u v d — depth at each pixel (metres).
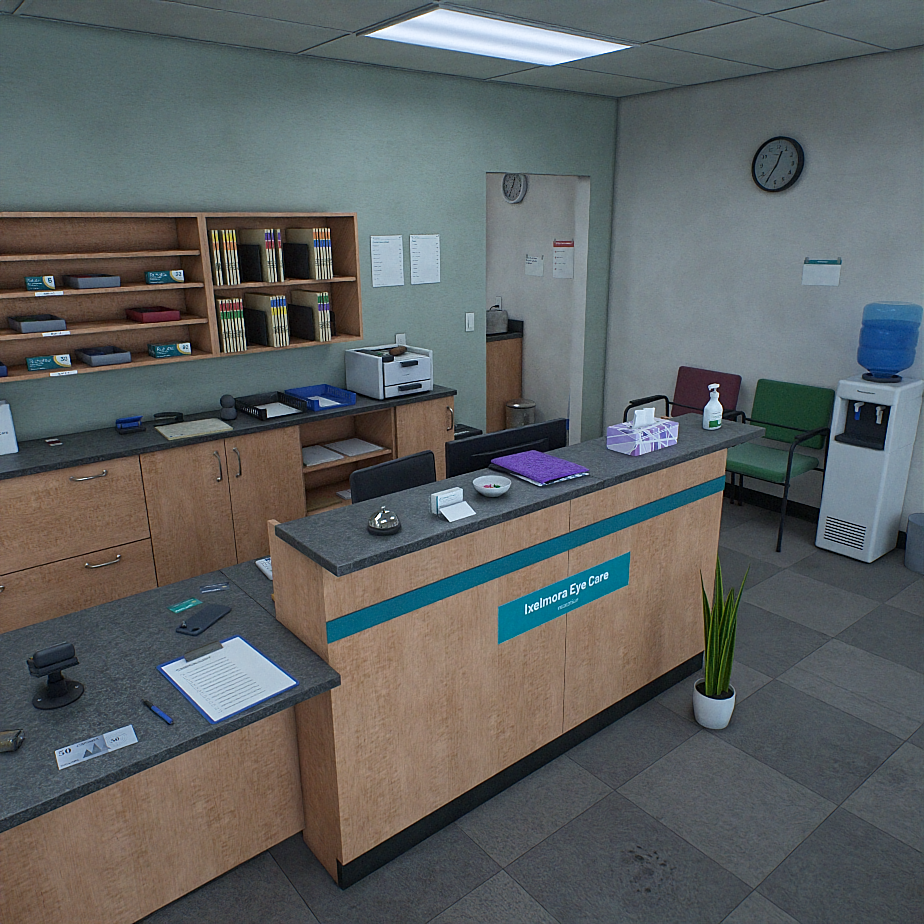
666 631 2.917
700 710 2.799
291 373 4.111
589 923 2.042
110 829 1.894
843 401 4.074
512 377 6.426
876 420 4.022
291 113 3.791
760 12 3.100
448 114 4.369
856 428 4.111
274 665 1.911
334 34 3.358
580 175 5.167
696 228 4.924
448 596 2.126
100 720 1.715
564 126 4.946
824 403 4.390
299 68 3.766
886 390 3.851
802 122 4.282
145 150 3.412
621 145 5.249
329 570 1.741
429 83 4.245
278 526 1.933
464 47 3.581
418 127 4.264
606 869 2.209
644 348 5.432
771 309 4.636
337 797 2.047
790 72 4.281
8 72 3.039
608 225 5.420
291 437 3.708
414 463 3.094
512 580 2.288
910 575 3.989
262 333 3.704
